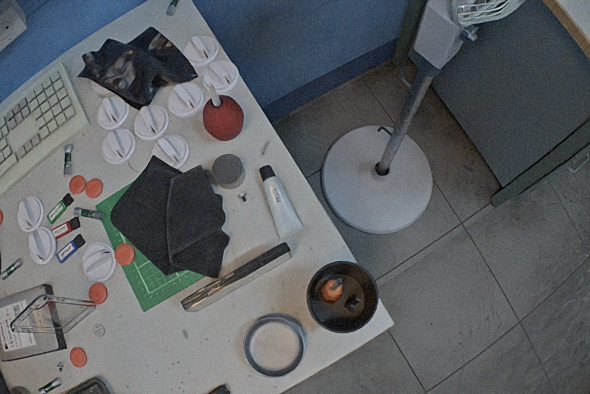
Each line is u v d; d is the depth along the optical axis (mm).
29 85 708
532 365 1316
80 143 672
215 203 617
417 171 1468
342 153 1491
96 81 663
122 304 607
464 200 1470
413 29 1351
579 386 1276
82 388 560
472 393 1307
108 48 664
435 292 1397
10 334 570
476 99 1261
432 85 1463
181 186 616
